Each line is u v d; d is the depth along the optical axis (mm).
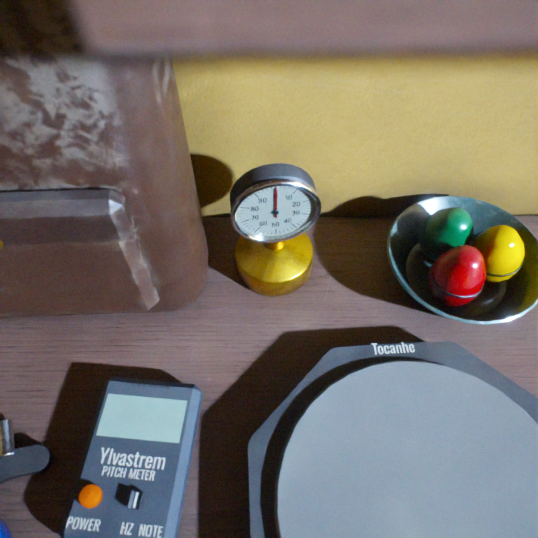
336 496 294
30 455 322
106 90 220
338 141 379
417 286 401
